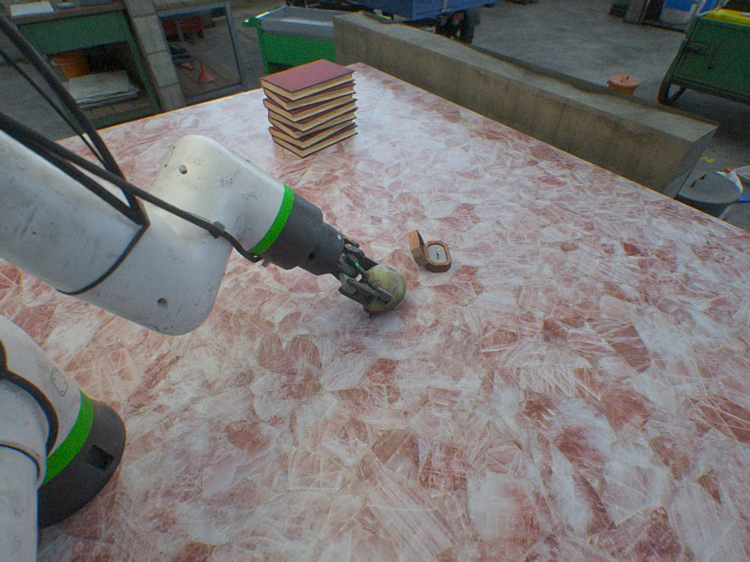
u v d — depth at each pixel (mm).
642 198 919
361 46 1619
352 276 609
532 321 671
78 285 343
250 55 4460
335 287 729
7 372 351
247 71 4101
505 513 471
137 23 2581
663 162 944
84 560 441
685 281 733
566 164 1027
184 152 453
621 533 456
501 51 4498
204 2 2857
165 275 382
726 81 2753
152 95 2930
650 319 672
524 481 495
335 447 526
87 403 487
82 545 451
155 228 377
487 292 717
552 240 817
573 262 771
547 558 440
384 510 474
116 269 348
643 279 737
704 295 709
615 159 1026
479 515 469
